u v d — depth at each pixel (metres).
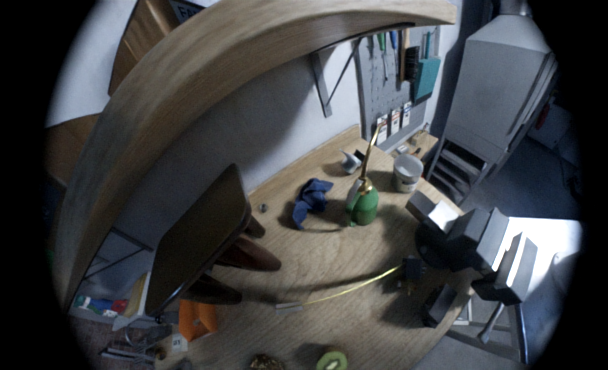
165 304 0.114
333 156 0.514
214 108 0.268
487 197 0.762
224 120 0.299
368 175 0.402
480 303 0.419
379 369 0.128
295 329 0.216
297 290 0.269
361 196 0.260
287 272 0.303
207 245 0.155
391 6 0.053
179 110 0.073
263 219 0.437
